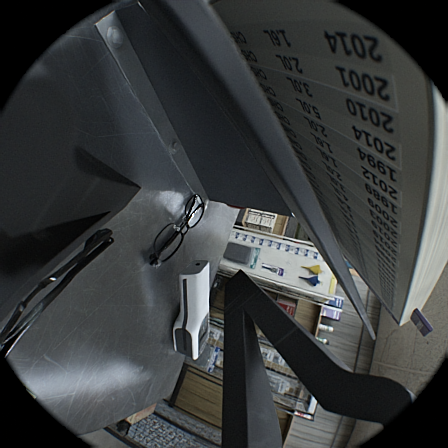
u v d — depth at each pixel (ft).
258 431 0.179
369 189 0.262
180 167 1.041
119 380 0.960
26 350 0.520
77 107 0.531
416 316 0.528
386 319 9.254
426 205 0.173
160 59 0.636
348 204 0.382
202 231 1.469
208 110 0.772
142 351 1.103
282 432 8.837
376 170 0.216
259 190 1.130
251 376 0.214
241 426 0.177
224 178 1.140
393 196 0.217
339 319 9.766
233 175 1.088
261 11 0.183
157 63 0.653
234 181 1.133
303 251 8.446
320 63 0.173
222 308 11.799
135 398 1.122
